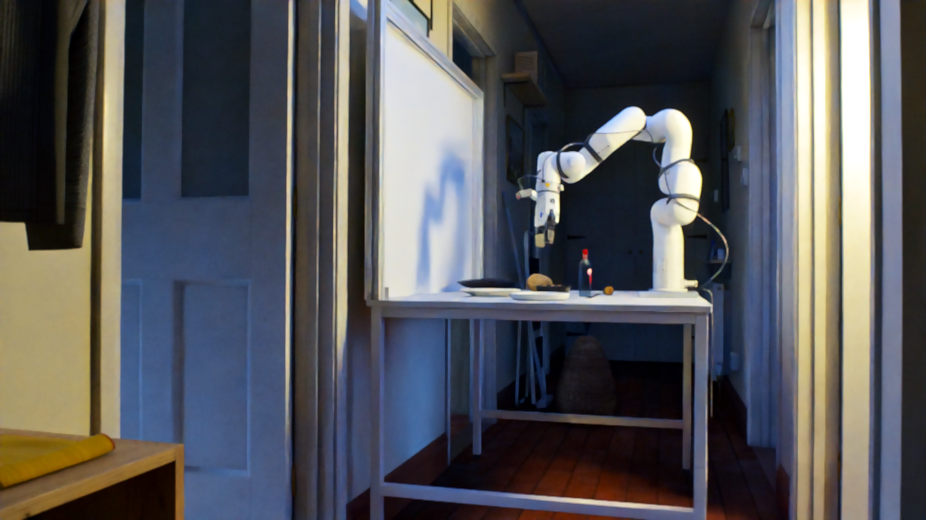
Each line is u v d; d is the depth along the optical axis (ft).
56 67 2.886
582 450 11.038
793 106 7.486
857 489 7.100
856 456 7.108
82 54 3.183
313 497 6.637
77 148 3.153
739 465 10.202
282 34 6.646
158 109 6.935
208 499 6.770
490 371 12.883
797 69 7.450
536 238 7.863
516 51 14.919
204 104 6.875
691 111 21.289
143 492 2.837
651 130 8.069
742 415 12.024
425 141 8.477
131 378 7.026
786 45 8.105
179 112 6.916
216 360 6.818
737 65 13.423
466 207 10.234
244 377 6.750
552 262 19.852
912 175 4.176
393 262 7.489
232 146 6.803
